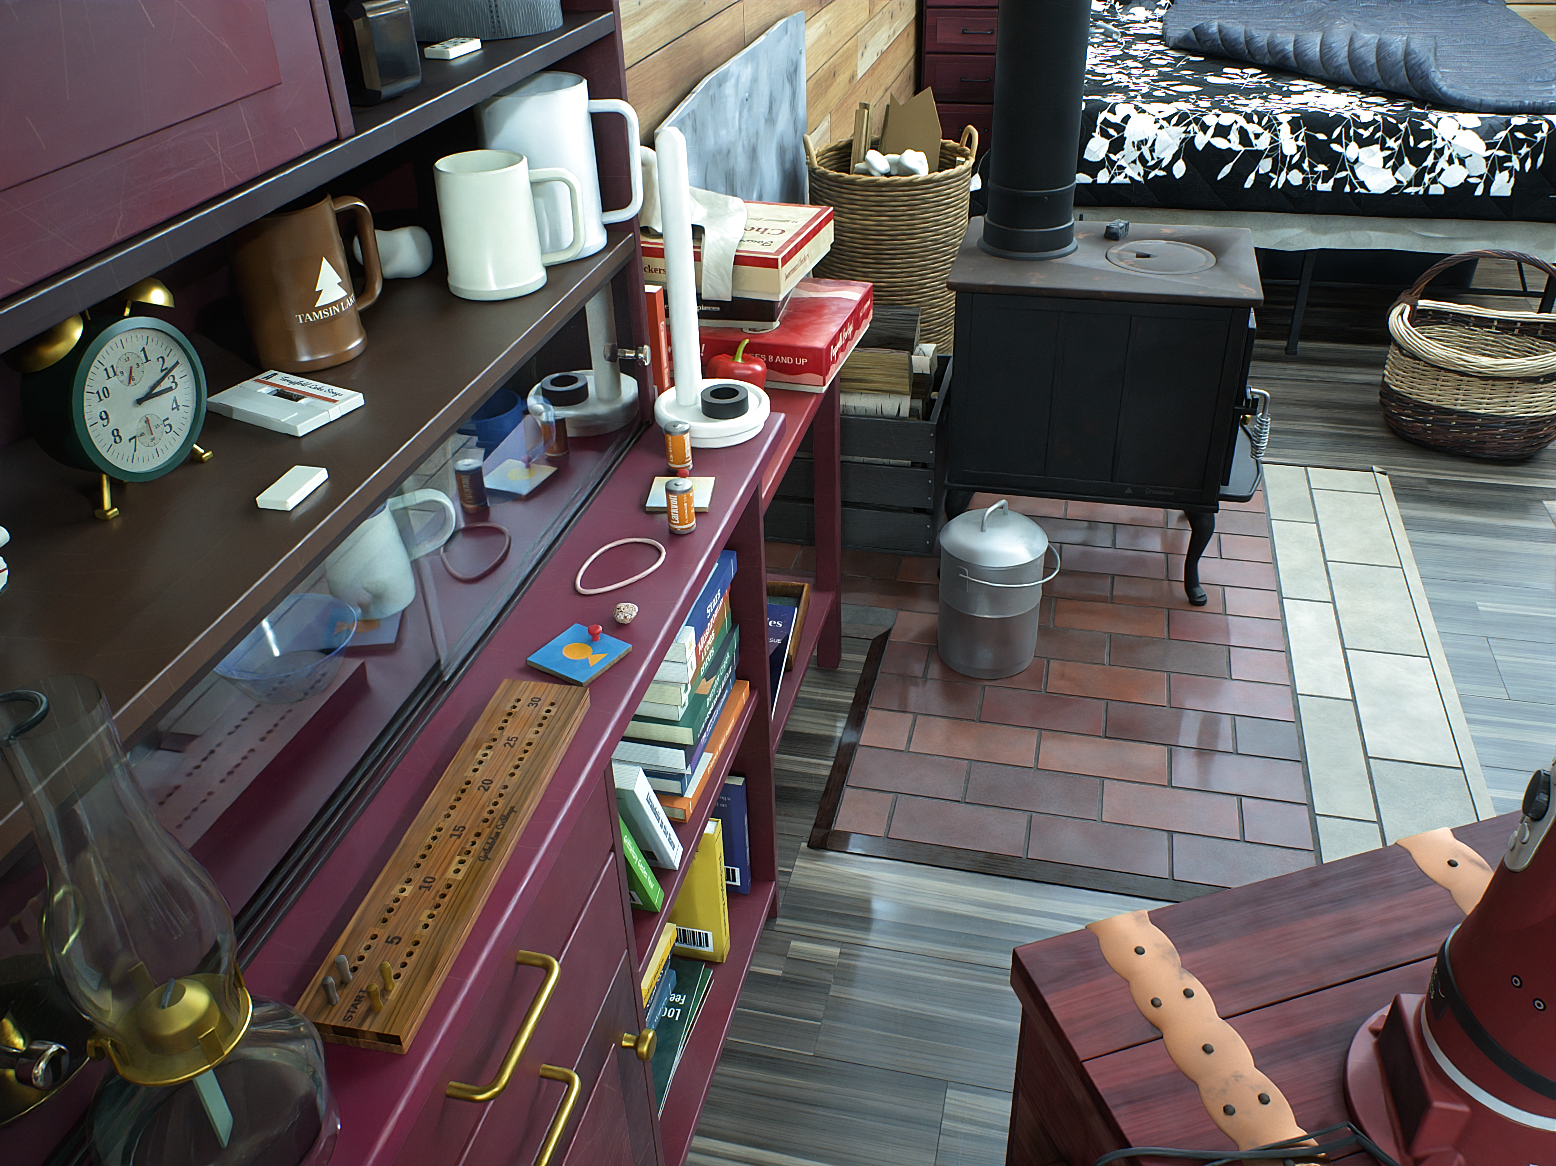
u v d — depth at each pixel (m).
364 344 1.062
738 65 2.523
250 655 1.060
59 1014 0.769
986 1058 1.618
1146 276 2.204
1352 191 3.116
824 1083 1.594
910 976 1.730
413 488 1.329
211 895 0.853
